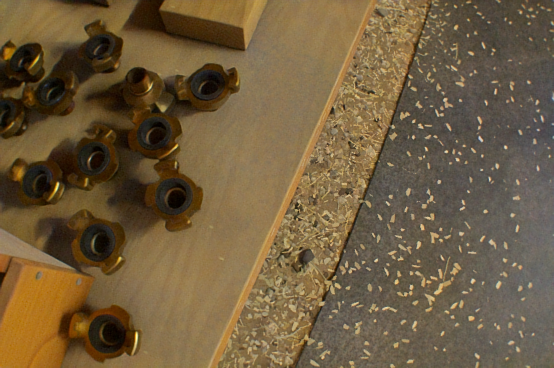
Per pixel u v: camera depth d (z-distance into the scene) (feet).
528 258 1.833
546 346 1.700
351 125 2.047
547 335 1.716
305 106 1.202
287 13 1.307
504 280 1.804
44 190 1.008
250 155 1.156
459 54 2.180
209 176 1.138
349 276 1.818
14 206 1.109
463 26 2.245
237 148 1.162
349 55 1.348
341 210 1.918
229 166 1.146
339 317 1.764
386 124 2.053
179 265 1.065
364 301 1.785
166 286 1.048
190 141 1.169
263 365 1.712
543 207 1.911
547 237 1.864
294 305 1.791
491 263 1.829
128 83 1.071
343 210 1.918
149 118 1.067
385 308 1.773
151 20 1.302
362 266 1.831
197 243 1.082
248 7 1.164
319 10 1.312
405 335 1.737
